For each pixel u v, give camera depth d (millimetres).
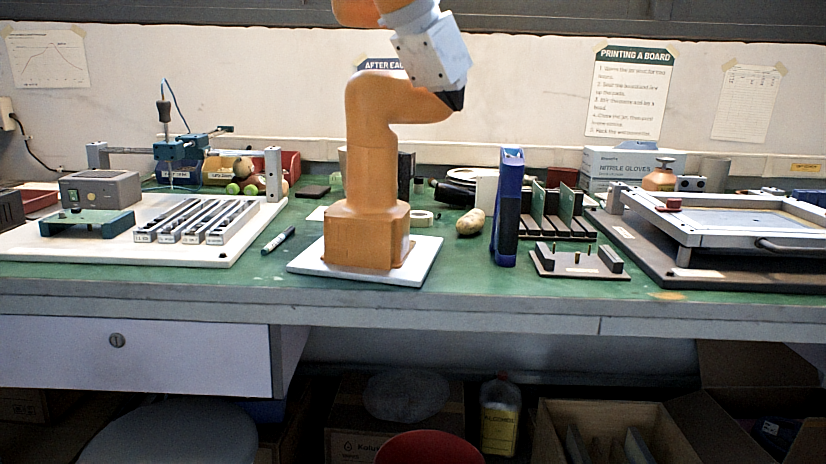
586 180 1400
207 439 897
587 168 1394
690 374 1684
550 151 1453
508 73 1426
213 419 947
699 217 971
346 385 1552
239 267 827
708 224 928
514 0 1418
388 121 801
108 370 819
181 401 994
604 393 1698
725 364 1500
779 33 1379
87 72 1450
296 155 1394
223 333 794
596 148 1379
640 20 1380
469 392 1709
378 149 797
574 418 1316
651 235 991
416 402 1484
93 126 1495
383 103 778
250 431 920
